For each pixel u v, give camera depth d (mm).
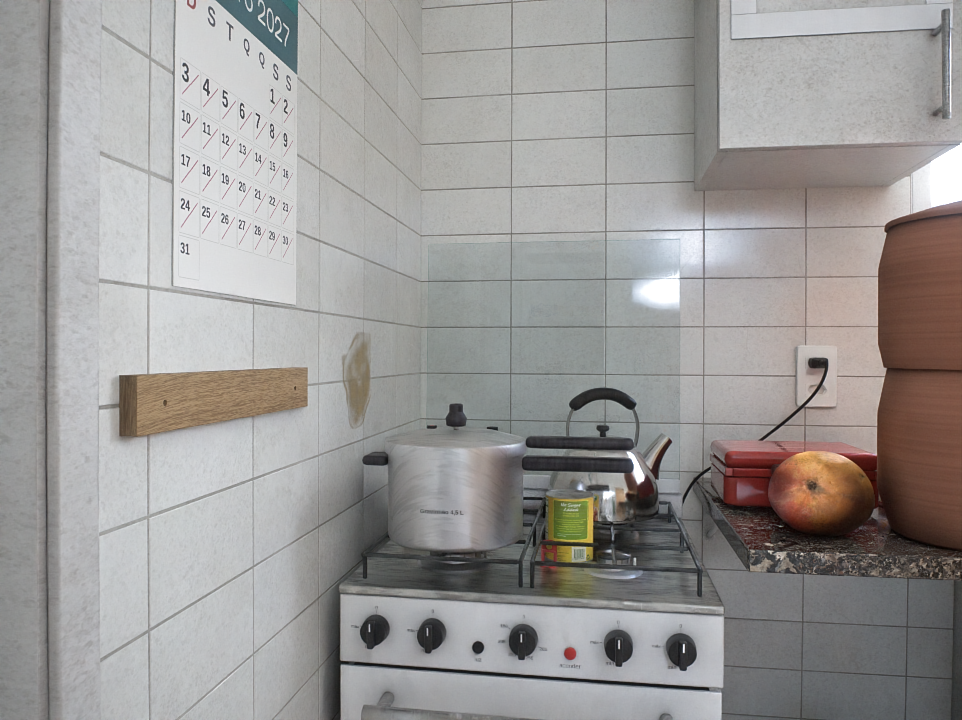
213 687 755
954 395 939
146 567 641
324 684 1062
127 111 612
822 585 1494
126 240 613
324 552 1062
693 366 1534
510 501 1085
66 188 529
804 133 1194
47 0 522
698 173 1466
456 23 1612
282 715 919
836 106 1186
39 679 518
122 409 604
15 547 519
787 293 1503
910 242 990
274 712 897
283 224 914
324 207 1056
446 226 1618
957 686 1428
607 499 1237
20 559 519
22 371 518
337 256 1110
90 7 551
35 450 517
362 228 1226
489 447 1053
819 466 1001
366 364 1249
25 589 518
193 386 686
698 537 1533
